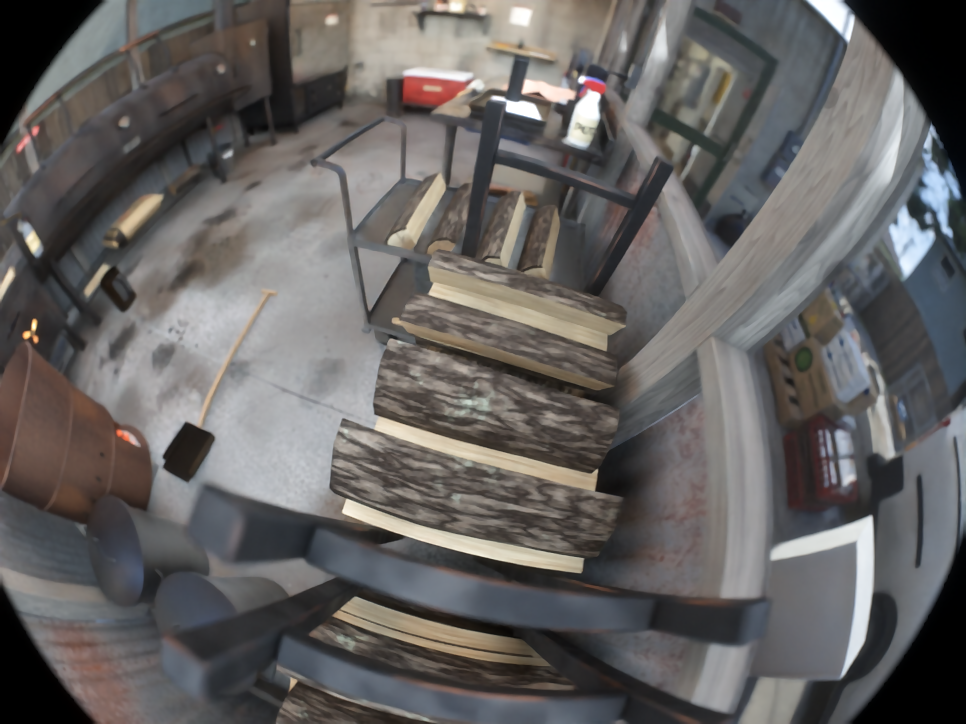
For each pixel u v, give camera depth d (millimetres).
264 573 904
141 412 1070
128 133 813
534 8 1919
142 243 1643
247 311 1467
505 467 503
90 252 1302
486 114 434
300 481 1121
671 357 460
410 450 414
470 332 527
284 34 1569
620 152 1115
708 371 356
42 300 603
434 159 2492
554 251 1023
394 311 1378
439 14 2148
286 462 1146
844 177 118
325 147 2499
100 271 1201
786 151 1998
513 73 1031
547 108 1189
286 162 2312
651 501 510
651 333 716
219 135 2349
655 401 540
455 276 615
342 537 191
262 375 1311
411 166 2379
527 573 502
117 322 1268
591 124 898
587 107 854
